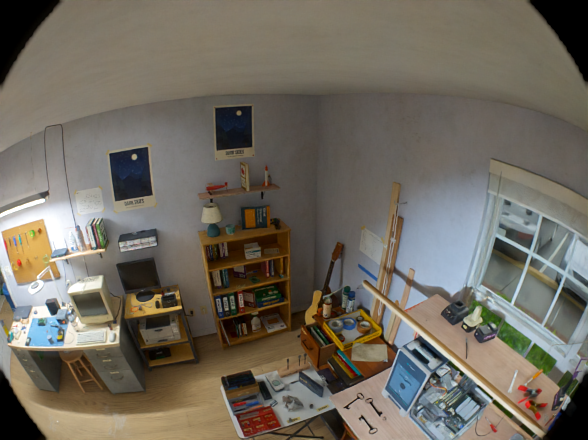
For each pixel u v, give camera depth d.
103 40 0.301
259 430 1.331
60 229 1.907
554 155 0.771
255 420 1.402
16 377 1.298
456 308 1.227
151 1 0.222
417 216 1.716
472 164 1.256
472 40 0.327
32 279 1.827
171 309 2.243
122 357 1.850
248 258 2.592
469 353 1.027
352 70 0.932
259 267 2.929
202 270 2.691
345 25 0.405
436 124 1.420
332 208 2.687
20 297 1.778
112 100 1.205
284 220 2.879
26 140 1.441
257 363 2.618
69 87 0.538
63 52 0.255
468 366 0.957
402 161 1.751
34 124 0.934
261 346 2.846
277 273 2.859
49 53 0.215
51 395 1.533
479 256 1.350
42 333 1.587
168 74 0.822
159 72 0.751
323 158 2.677
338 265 2.751
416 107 1.526
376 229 2.133
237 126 2.342
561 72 0.213
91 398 1.794
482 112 1.109
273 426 1.366
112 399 1.886
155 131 2.057
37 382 1.440
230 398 1.535
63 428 1.201
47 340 1.539
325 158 2.644
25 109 0.484
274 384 1.652
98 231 1.937
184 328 2.546
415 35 0.398
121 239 2.123
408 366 1.179
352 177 2.307
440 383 1.368
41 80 0.325
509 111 0.953
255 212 2.520
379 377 1.518
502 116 1.002
